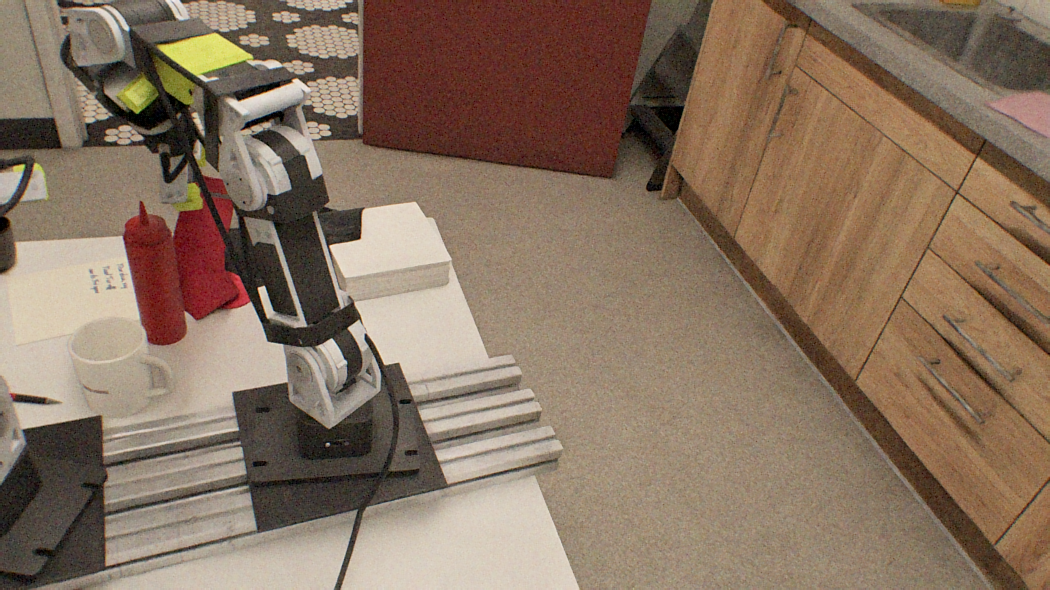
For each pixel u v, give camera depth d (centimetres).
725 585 176.8
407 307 121.6
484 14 270.0
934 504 198.5
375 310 120.1
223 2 388.0
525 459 97.2
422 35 275.2
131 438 92.5
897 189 191.5
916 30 215.0
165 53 74.1
